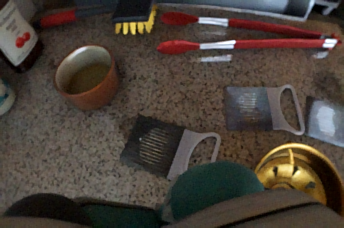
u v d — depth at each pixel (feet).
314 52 1.014
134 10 1.054
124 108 0.913
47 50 1.147
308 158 0.663
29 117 0.928
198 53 1.036
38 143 0.859
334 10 5.716
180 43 0.965
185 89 0.939
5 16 0.824
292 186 0.695
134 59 1.044
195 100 0.910
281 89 0.890
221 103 0.895
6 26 0.848
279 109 0.845
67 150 0.837
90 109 0.896
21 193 0.754
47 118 0.918
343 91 0.888
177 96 0.925
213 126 0.849
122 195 0.742
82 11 1.125
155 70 1.000
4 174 0.796
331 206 0.583
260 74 0.957
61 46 1.149
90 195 0.746
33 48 1.059
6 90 0.909
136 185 0.758
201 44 0.976
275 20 1.146
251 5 1.289
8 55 0.928
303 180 0.671
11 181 0.780
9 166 0.813
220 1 1.311
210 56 1.023
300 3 1.181
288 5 1.218
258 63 0.989
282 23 1.132
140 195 0.740
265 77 0.947
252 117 0.856
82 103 0.840
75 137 0.863
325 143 0.775
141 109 0.906
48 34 1.224
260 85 0.928
